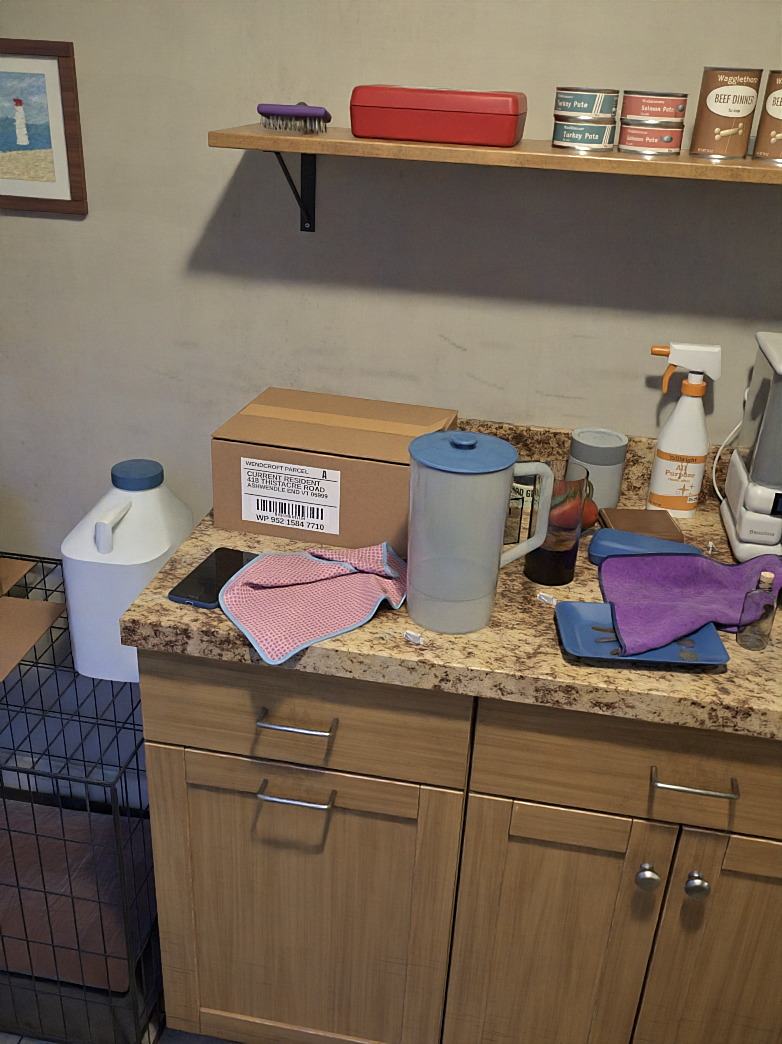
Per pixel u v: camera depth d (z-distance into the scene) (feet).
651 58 4.537
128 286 5.472
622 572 4.503
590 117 4.213
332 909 4.623
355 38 4.724
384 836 4.369
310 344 5.426
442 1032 5.200
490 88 4.712
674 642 3.988
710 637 3.968
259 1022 5.038
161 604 4.103
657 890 4.193
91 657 5.043
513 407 5.373
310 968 4.825
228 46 4.842
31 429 5.978
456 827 4.243
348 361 5.429
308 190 5.052
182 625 3.962
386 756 4.144
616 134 4.700
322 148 4.213
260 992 4.968
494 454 3.775
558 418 5.354
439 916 4.487
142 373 5.684
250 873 4.618
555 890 4.325
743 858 4.040
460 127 4.209
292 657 3.919
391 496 4.472
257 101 4.928
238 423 4.719
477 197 4.937
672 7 4.436
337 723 4.084
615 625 4.041
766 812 3.921
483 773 4.091
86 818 6.681
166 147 5.107
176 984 5.023
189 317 5.485
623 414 5.280
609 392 5.242
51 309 5.614
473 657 3.850
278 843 4.503
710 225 4.798
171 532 5.038
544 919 4.410
